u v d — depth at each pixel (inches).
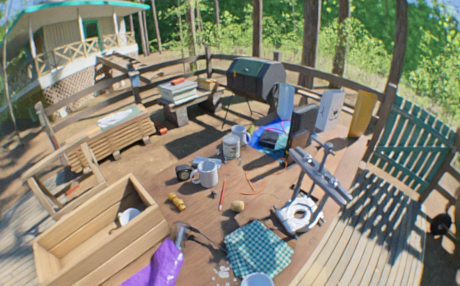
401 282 28.88
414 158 50.32
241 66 78.85
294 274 18.31
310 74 80.42
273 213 25.91
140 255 20.98
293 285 39.93
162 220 21.17
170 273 17.33
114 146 86.83
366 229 49.15
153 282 17.12
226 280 18.59
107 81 88.89
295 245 21.46
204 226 24.81
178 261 18.88
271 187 30.00
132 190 24.52
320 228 22.94
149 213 18.73
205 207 27.46
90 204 19.64
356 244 45.81
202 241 22.94
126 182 23.18
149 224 19.42
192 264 20.33
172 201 28.53
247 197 28.64
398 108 49.15
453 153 29.05
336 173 31.50
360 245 45.06
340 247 46.40
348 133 41.49
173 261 18.63
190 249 22.01
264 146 38.83
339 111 43.06
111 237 15.77
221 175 32.87
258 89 75.82
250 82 77.10
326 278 39.53
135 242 18.72
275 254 19.33
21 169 89.99
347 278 37.67
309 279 40.47
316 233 22.41
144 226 18.90
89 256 13.95
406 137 51.24
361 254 42.46
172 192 28.29
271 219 25.11
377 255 40.28
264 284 17.15
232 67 82.56
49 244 15.30
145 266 19.78
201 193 29.72
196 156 35.93
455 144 27.21
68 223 17.47
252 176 32.31
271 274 18.01
